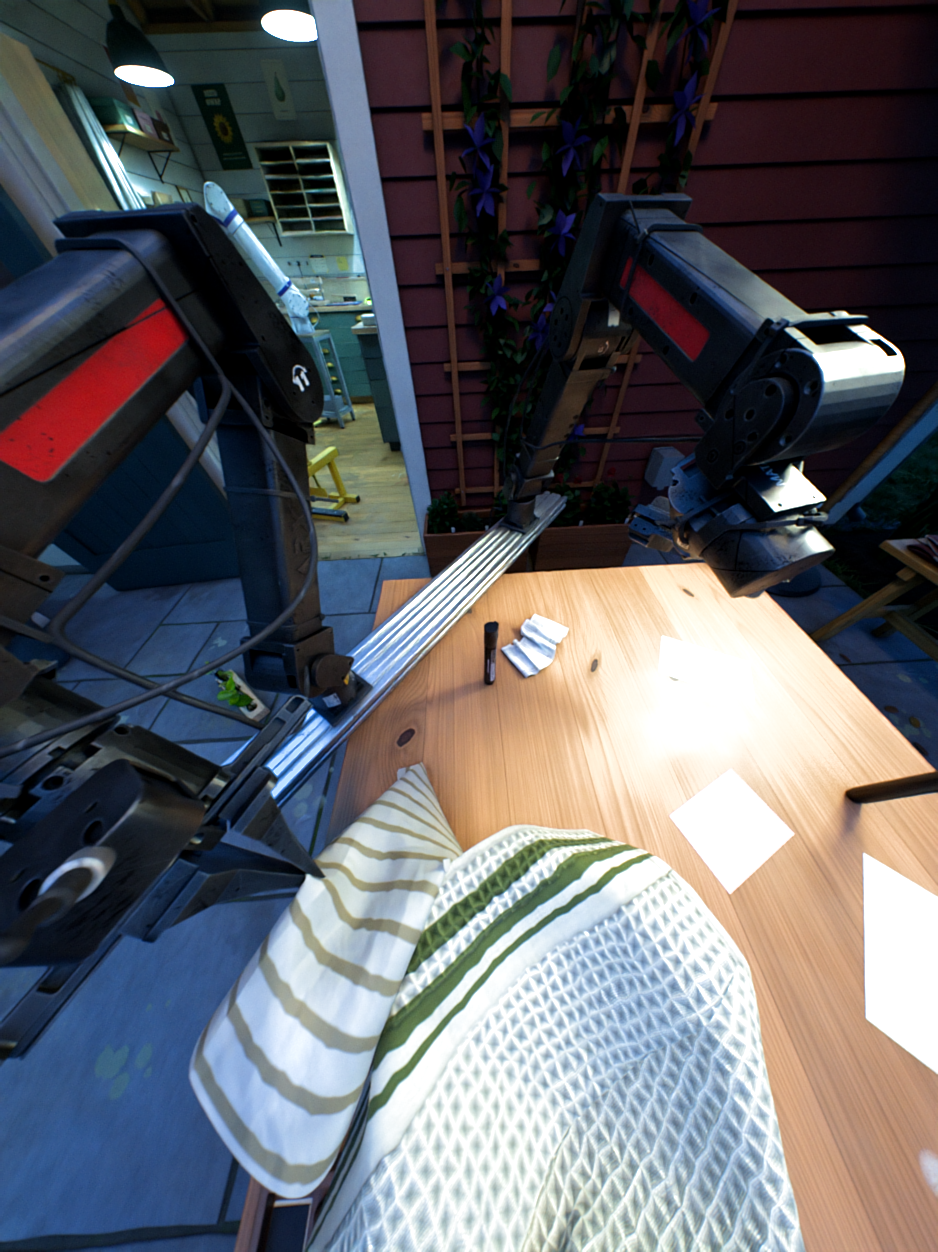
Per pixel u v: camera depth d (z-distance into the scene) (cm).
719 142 83.4
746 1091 15.1
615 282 26.6
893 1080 23.2
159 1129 62.7
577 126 75.6
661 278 22.7
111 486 131.0
